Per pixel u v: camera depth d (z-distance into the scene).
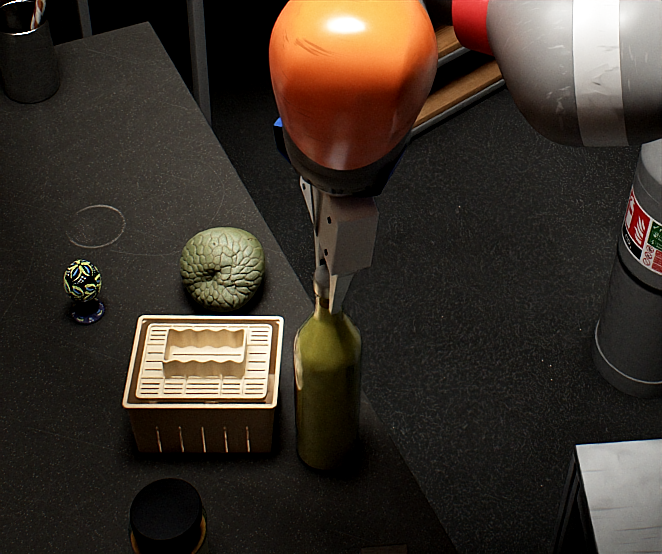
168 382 1.355
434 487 2.380
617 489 1.475
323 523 1.350
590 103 0.897
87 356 1.484
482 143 3.110
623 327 2.486
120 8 3.383
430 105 3.105
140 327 1.403
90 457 1.385
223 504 1.357
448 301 2.723
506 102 3.234
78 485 1.358
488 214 2.929
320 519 1.354
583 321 2.715
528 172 3.047
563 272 2.815
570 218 2.943
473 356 2.619
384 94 0.917
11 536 1.308
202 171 1.730
